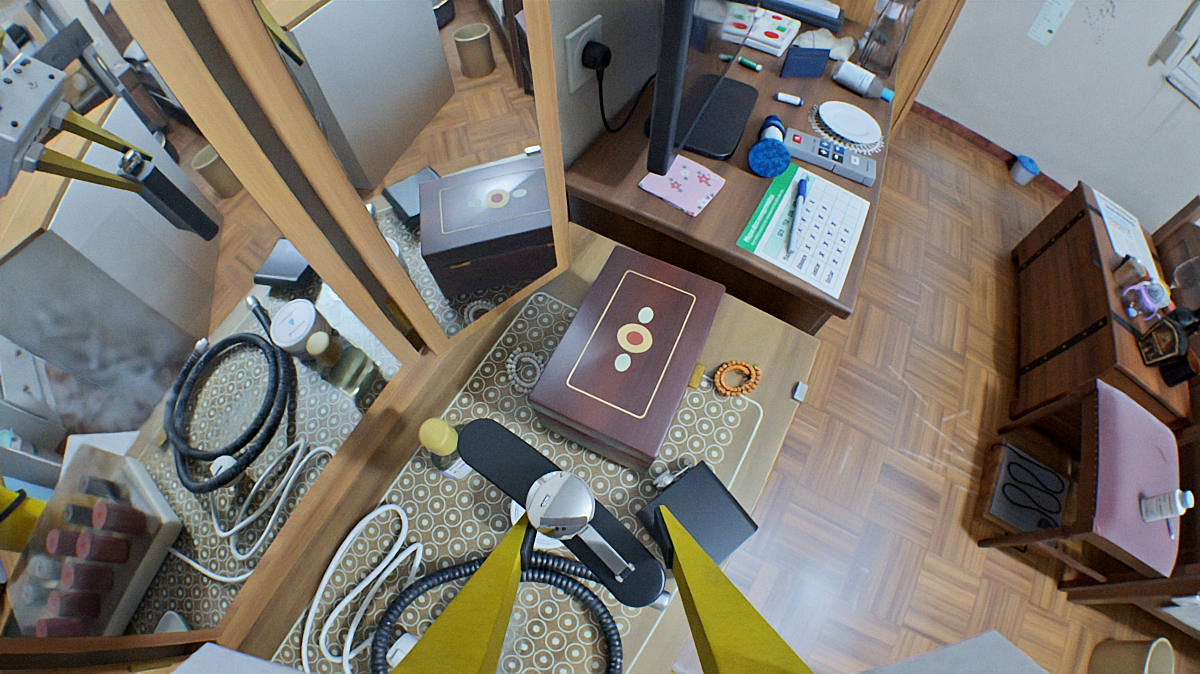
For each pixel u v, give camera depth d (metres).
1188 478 0.563
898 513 1.041
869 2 0.859
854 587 0.961
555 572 0.397
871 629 0.900
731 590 0.101
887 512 1.046
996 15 1.281
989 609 0.863
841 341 1.309
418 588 0.372
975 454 1.091
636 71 0.678
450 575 0.388
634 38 0.612
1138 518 0.529
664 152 0.488
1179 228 0.790
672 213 0.568
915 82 0.947
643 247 0.648
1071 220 1.067
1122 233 0.913
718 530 0.400
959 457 1.094
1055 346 1.004
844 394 1.225
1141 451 0.598
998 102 1.571
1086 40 1.049
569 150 0.619
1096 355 0.805
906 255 1.465
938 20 0.781
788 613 0.951
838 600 0.951
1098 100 1.178
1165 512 0.466
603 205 0.600
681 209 0.568
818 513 1.068
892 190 1.633
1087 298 0.905
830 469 1.122
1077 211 1.041
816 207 0.567
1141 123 1.067
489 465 0.155
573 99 0.556
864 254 0.527
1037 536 0.745
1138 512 0.534
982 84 1.567
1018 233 1.514
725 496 0.416
